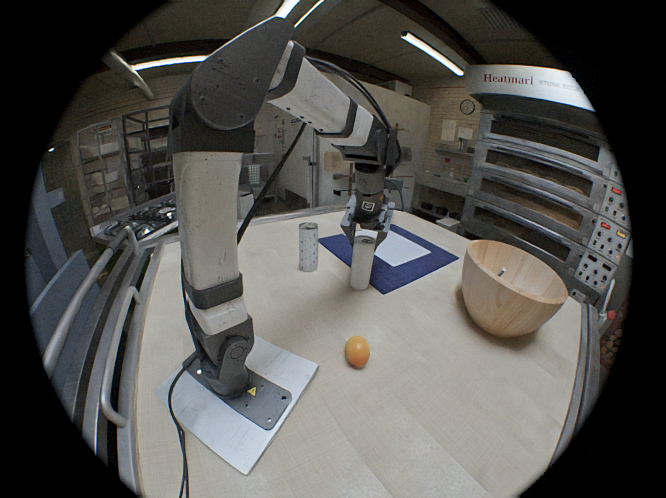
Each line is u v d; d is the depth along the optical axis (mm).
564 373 259
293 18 1560
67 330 181
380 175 353
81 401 173
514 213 1640
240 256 674
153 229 888
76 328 272
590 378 207
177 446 188
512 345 362
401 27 1605
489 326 377
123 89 2113
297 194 3526
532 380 273
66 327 181
